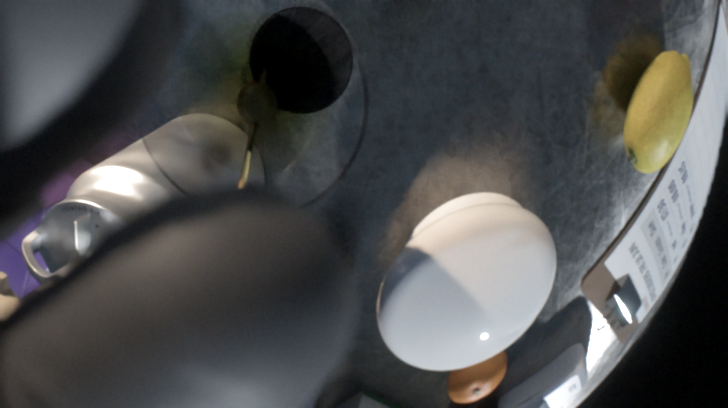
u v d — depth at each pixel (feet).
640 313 0.537
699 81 0.531
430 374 0.995
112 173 0.881
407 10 0.995
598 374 0.593
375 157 1.056
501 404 0.817
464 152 0.956
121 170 0.879
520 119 0.886
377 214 1.062
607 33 0.752
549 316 0.816
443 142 0.979
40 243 0.863
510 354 0.869
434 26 0.970
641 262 0.620
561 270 0.813
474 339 0.712
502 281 0.700
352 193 1.087
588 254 0.768
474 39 0.929
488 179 0.929
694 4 0.543
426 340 0.776
